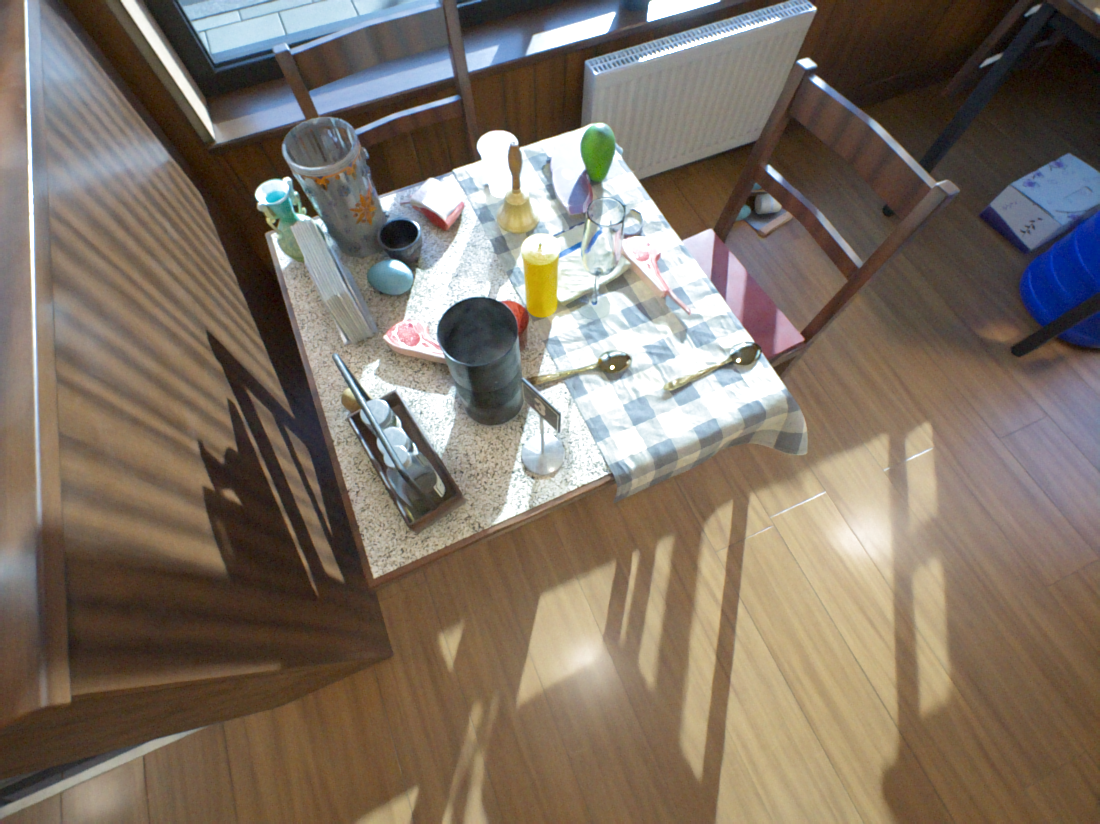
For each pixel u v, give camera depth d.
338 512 1.353
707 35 1.473
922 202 0.858
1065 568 1.405
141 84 1.121
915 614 1.365
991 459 1.533
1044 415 1.587
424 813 1.207
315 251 0.784
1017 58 1.382
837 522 1.465
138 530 0.595
